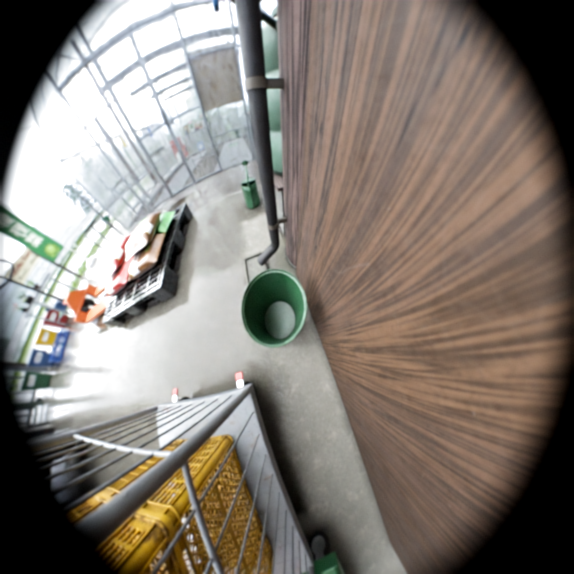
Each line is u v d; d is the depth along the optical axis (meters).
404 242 0.106
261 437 0.288
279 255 0.859
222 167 1.890
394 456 0.132
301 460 0.348
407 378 0.121
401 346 0.133
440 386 0.068
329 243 0.287
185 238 0.988
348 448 0.356
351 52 0.051
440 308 0.074
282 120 0.254
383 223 0.128
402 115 0.054
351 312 0.265
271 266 0.820
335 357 0.442
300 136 0.246
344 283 0.268
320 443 0.384
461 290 0.052
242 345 0.603
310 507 0.224
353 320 0.263
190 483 0.058
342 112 0.111
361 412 0.288
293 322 0.657
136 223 1.385
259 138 0.254
